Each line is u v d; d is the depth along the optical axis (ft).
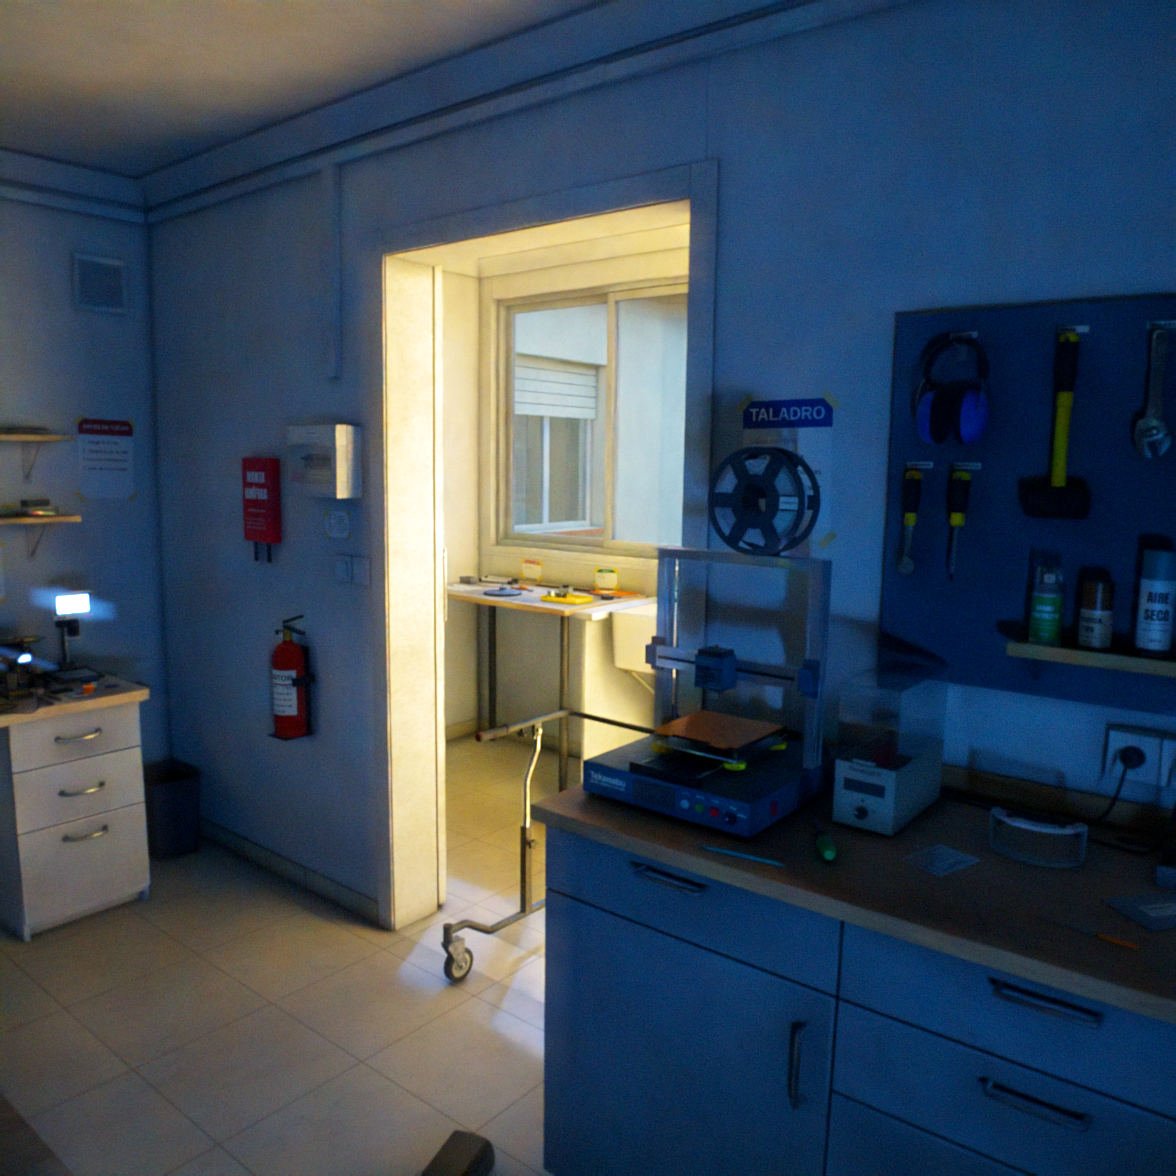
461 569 16.654
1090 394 5.263
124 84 8.409
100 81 8.329
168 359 11.724
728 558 5.965
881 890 4.611
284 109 9.082
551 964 5.945
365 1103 7.192
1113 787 5.467
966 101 5.604
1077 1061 3.997
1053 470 5.295
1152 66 4.977
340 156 9.173
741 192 6.605
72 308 11.132
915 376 5.876
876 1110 4.629
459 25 7.268
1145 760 5.230
